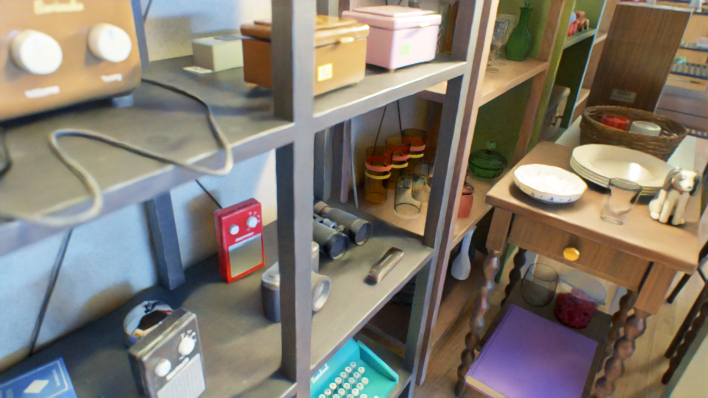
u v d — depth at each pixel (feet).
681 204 2.578
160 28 2.103
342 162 3.518
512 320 3.653
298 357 1.932
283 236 1.663
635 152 3.303
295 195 1.541
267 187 3.101
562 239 2.762
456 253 5.067
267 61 1.615
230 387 1.963
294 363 1.952
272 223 3.162
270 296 2.242
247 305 2.423
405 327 4.017
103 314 2.355
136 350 1.554
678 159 4.274
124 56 1.345
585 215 2.688
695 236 2.532
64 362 2.031
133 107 1.470
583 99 7.499
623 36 4.454
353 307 2.450
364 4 3.318
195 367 1.803
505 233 2.970
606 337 3.662
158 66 1.979
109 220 2.210
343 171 3.566
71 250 2.099
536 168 3.061
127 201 1.024
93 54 1.323
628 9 4.348
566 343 3.454
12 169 1.037
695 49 11.789
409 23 2.023
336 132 3.442
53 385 1.852
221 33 2.389
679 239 2.495
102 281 2.287
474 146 4.794
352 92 1.750
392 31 1.982
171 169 1.094
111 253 2.278
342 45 1.655
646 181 2.889
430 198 2.849
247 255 2.582
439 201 2.815
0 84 1.151
